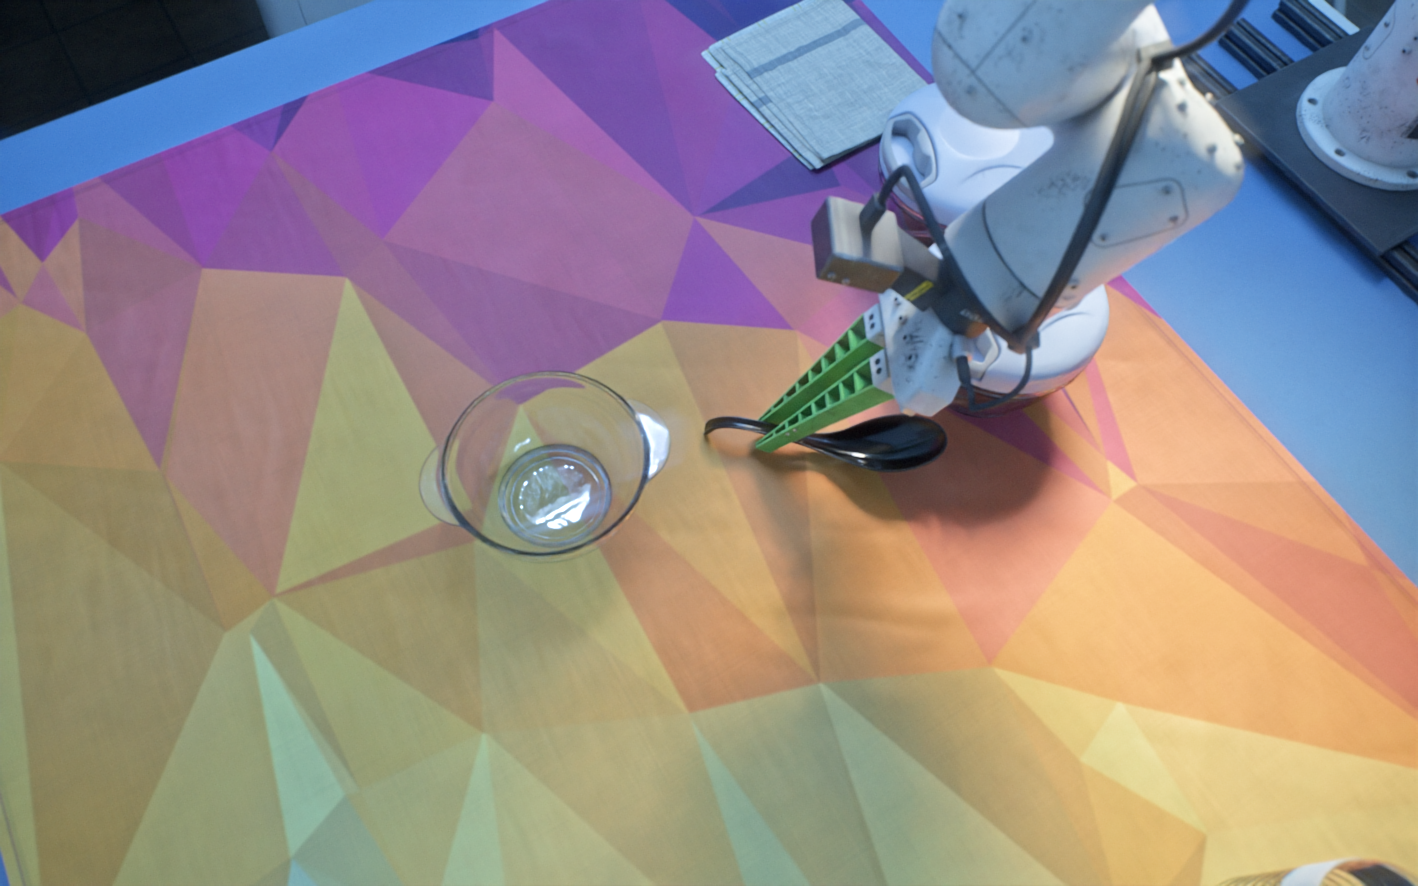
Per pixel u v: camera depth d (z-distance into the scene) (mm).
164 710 646
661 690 652
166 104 879
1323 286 795
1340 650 665
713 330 775
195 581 685
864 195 834
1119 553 695
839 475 721
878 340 639
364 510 708
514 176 843
